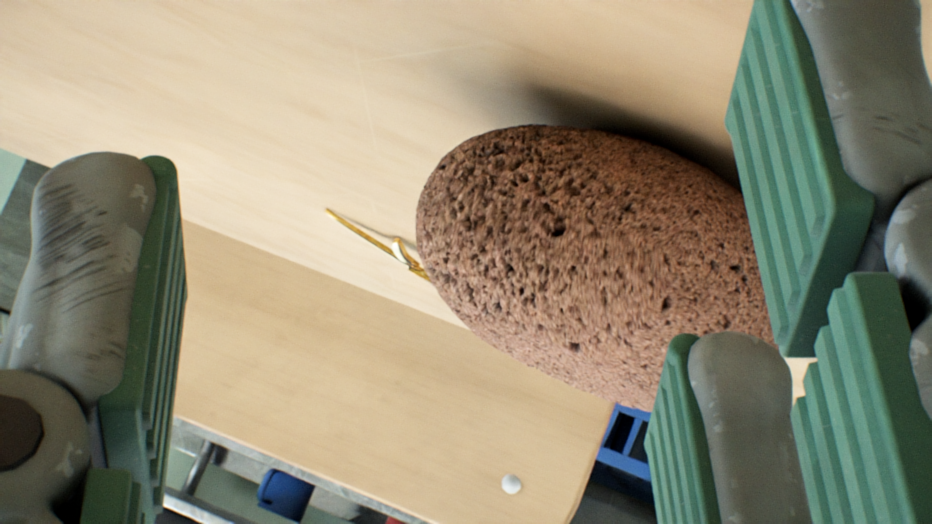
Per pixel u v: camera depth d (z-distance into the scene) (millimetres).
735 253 338
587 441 1031
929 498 121
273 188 619
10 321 165
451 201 349
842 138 142
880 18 150
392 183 518
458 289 355
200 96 508
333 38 382
